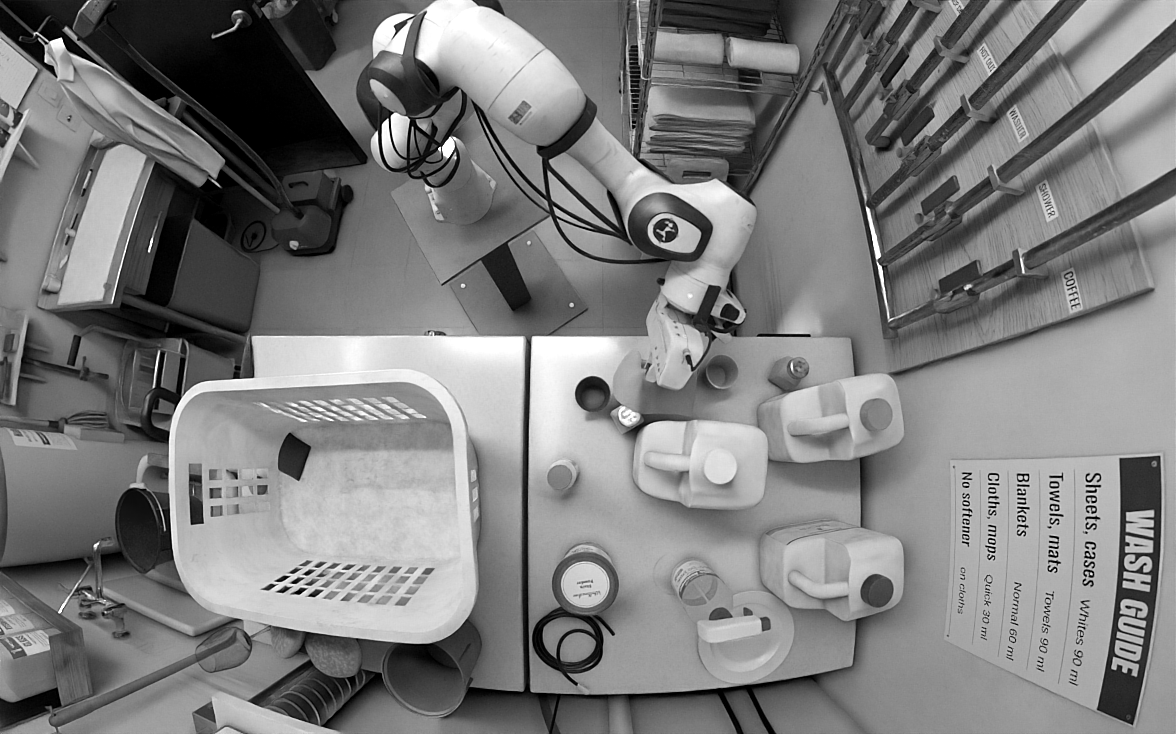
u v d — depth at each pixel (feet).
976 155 1.594
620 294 6.358
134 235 3.604
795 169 3.847
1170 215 0.715
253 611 1.695
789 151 3.943
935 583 1.870
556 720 2.689
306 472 2.690
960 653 1.550
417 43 1.524
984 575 1.521
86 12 1.722
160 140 3.323
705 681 2.428
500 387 2.850
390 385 2.010
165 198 4.076
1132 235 0.851
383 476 2.701
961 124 1.528
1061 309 1.199
